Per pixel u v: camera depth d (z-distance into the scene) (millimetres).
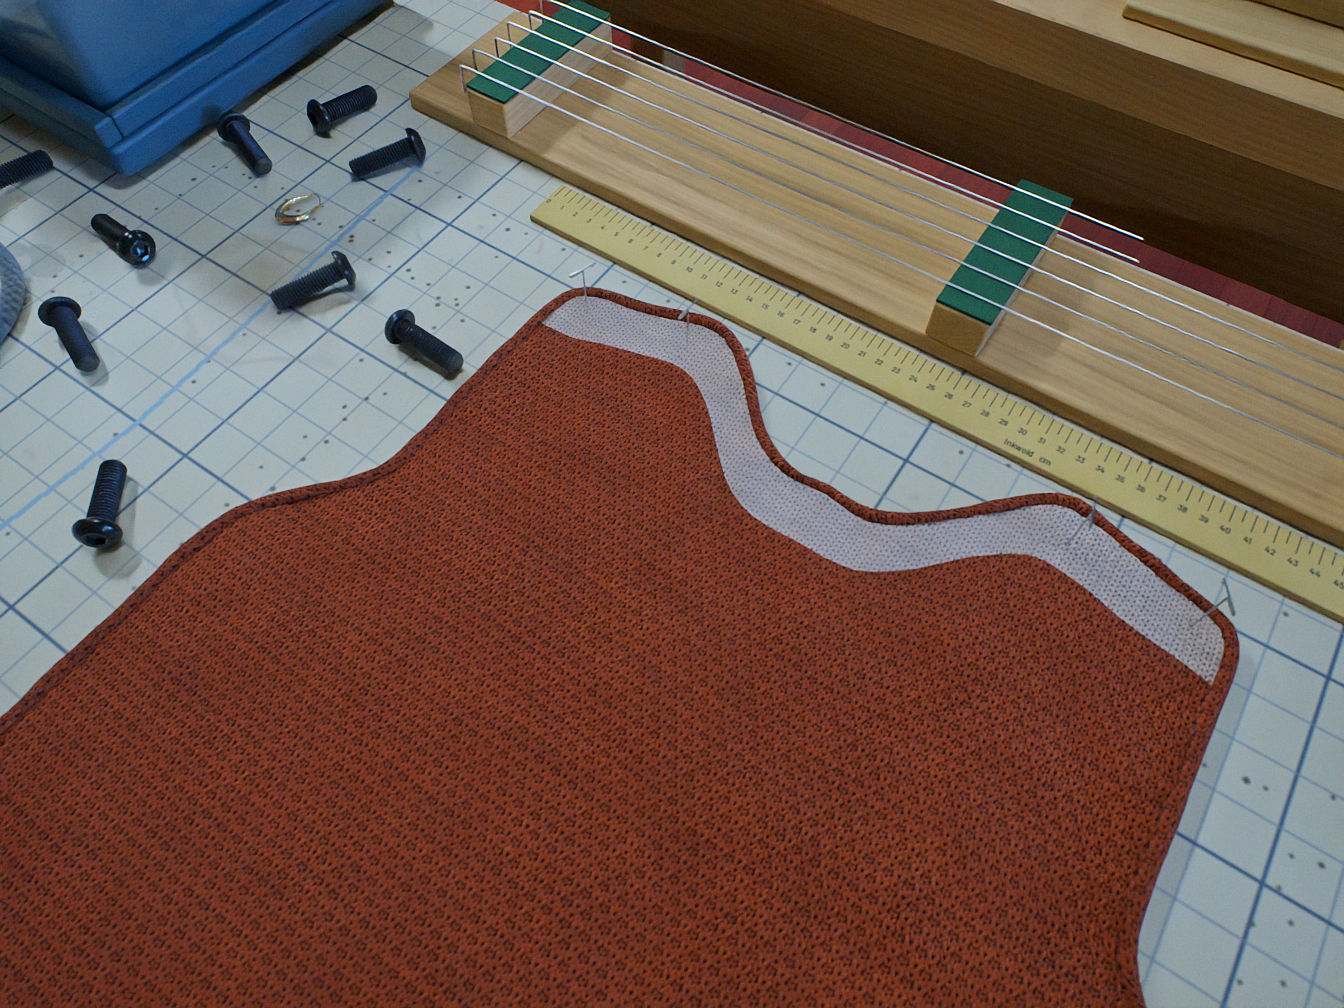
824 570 417
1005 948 338
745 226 524
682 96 543
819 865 352
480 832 360
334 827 360
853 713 384
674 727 380
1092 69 483
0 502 445
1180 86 465
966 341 468
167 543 433
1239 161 524
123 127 534
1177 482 442
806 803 364
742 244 517
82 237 539
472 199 555
